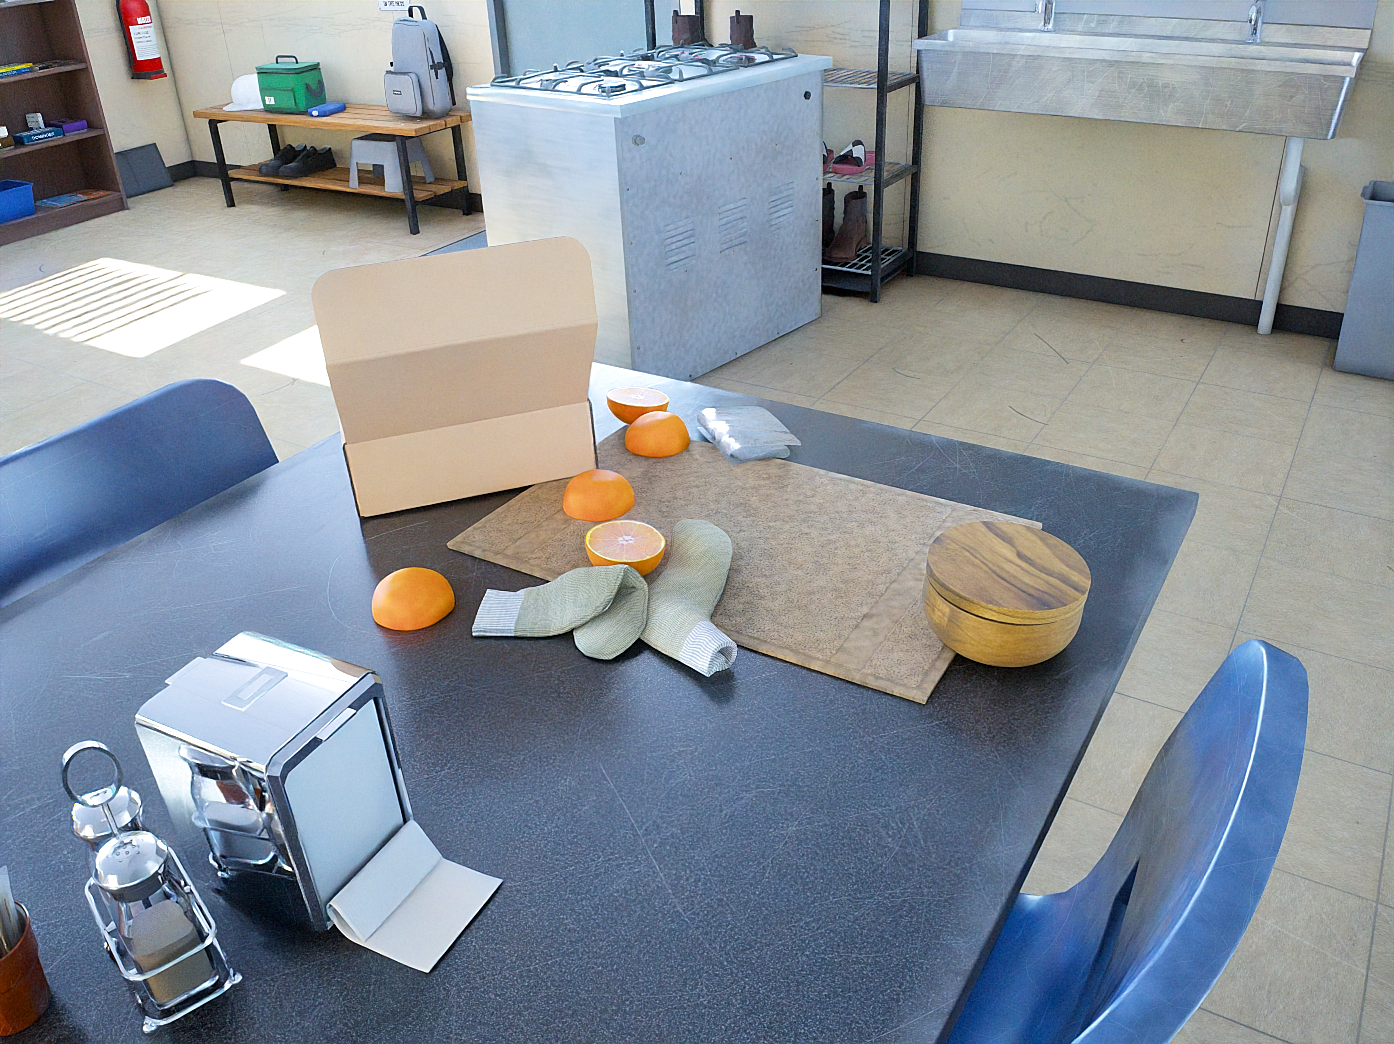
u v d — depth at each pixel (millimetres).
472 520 1119
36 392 3412
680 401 1350
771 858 723
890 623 936
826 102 3949
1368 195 2980
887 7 3337
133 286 4315
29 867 733
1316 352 3317
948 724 830
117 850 582
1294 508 2528
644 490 1152
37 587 1130
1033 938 983
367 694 667
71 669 925
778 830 744
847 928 673
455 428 1113
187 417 1238
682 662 900
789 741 820
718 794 776
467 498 1159
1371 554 2350
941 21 3613
